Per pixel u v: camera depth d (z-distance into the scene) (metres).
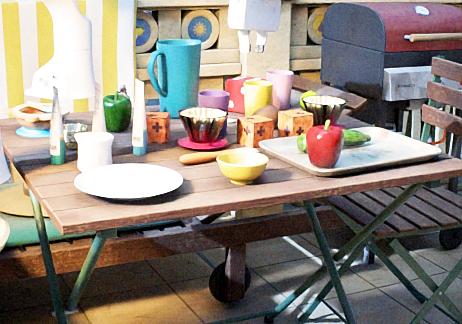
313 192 1.497
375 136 1.883
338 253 2.064
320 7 3.247
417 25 2.777
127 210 1.364
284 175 1.579
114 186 1.470
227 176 1.508
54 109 1.583
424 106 2.441
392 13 2.764
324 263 2.073
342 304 2.023
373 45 2.775
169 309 2.575
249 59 3.091
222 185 1.509
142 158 1.676
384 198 2.272
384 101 2.786
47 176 1.541
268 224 2.560
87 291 2.686
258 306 2.610
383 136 1.871
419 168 1.647
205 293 2.697
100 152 1.547
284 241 3.169
